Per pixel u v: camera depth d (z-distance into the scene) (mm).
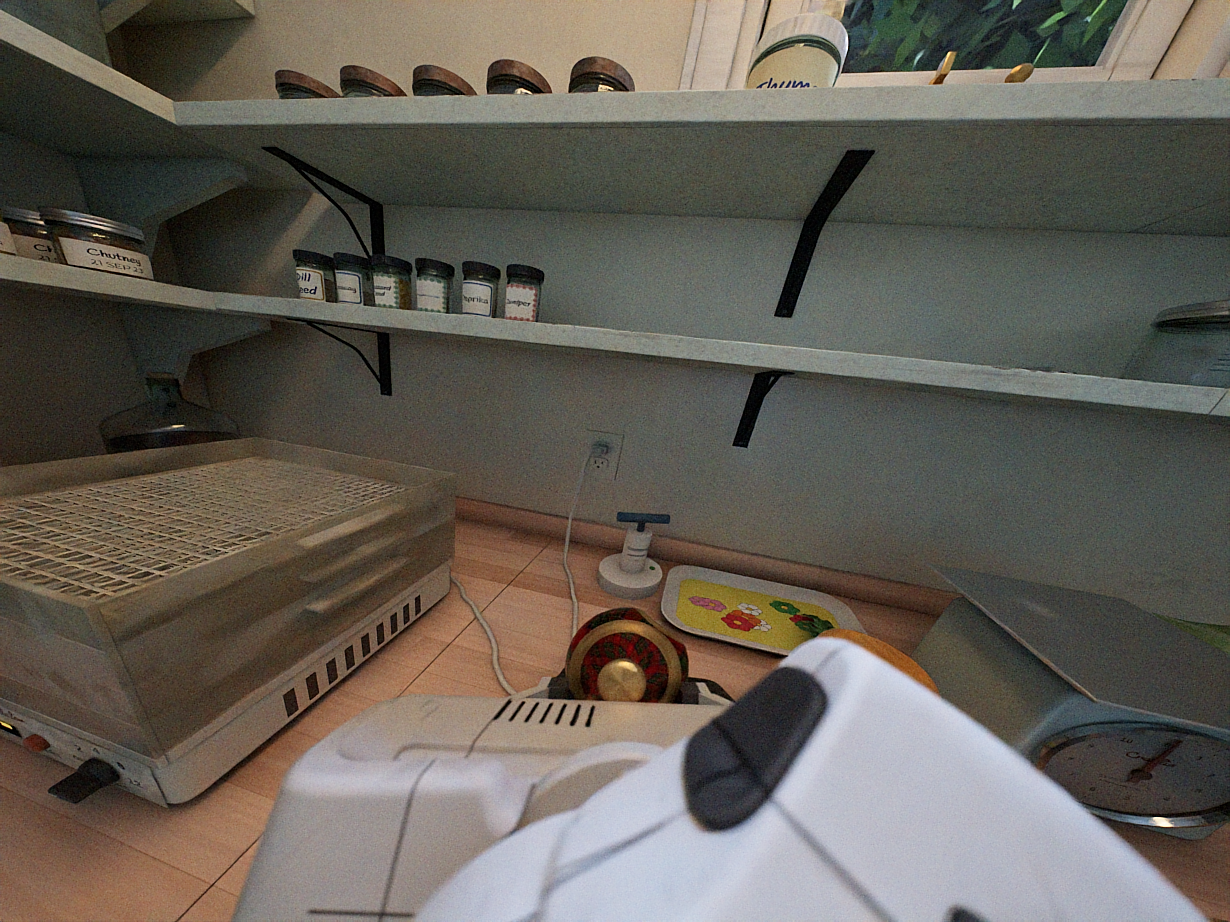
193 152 502
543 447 653
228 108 391
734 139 325
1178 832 295
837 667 62
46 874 211
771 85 334
